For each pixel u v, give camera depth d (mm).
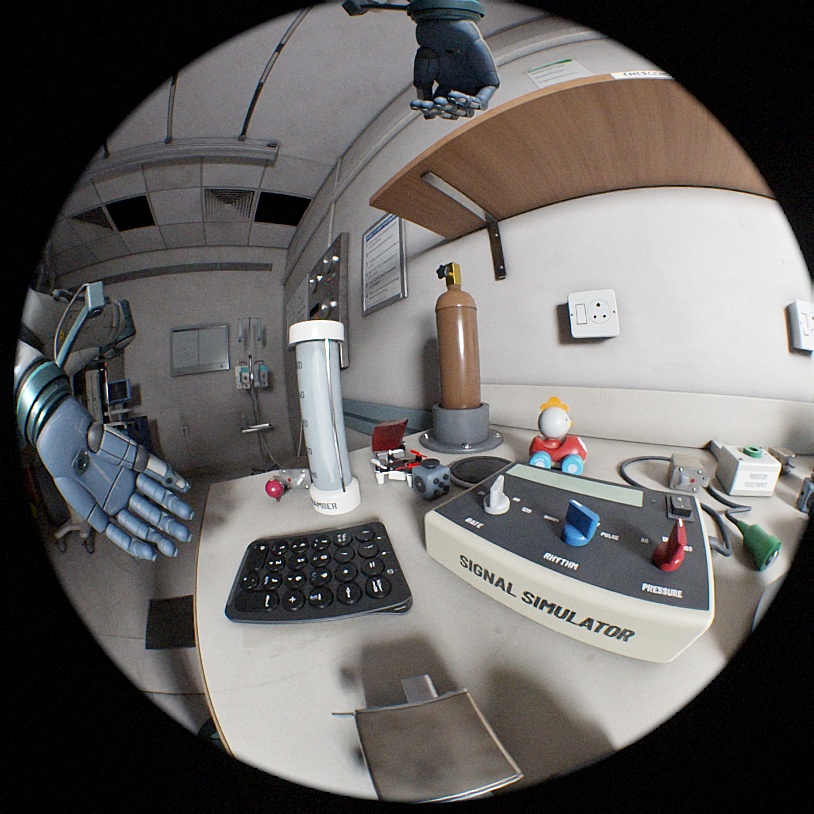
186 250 1436
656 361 271
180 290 1522
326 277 1186
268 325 2419
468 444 380
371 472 318
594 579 62
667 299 230
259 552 127
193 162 471
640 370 299
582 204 298
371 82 422
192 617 343
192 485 1594
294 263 1989
